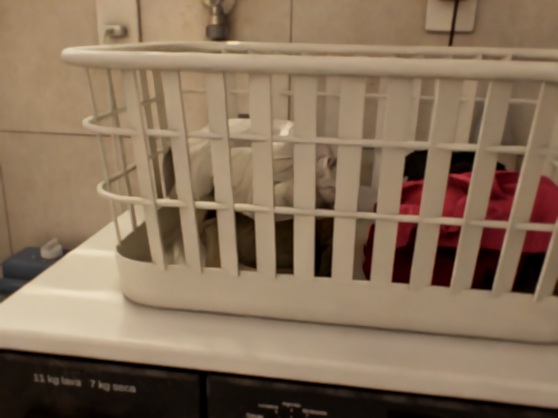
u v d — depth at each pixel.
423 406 0.464
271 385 0.482
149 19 1.051
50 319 0.530
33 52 1.105
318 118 1.057
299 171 0.472
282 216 0.531
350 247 0.491
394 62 0.420
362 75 0.429
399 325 0.514
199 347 0.489
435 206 0.465
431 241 0.478
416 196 0.565
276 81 0.780
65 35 1.085
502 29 0.963
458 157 0.687
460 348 0.494
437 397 0.466
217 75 0.449
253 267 0.601
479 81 0.993
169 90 0.463
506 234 0.461
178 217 0.760
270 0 1.008
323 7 0.997
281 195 0.530
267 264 0.510
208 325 0.524
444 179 0.456
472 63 0.412
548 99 0.417
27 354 0.519
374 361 0.472
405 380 0.461
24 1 1.078
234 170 0.552
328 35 1.010
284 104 0.789
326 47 0.760
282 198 0.529
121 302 0.564
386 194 0.467
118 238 0.579
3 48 1.113
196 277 0.529
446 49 0.738
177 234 0.738
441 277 0.535
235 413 0.495
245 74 1.054
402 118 0.441
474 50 0.732
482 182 0.451
